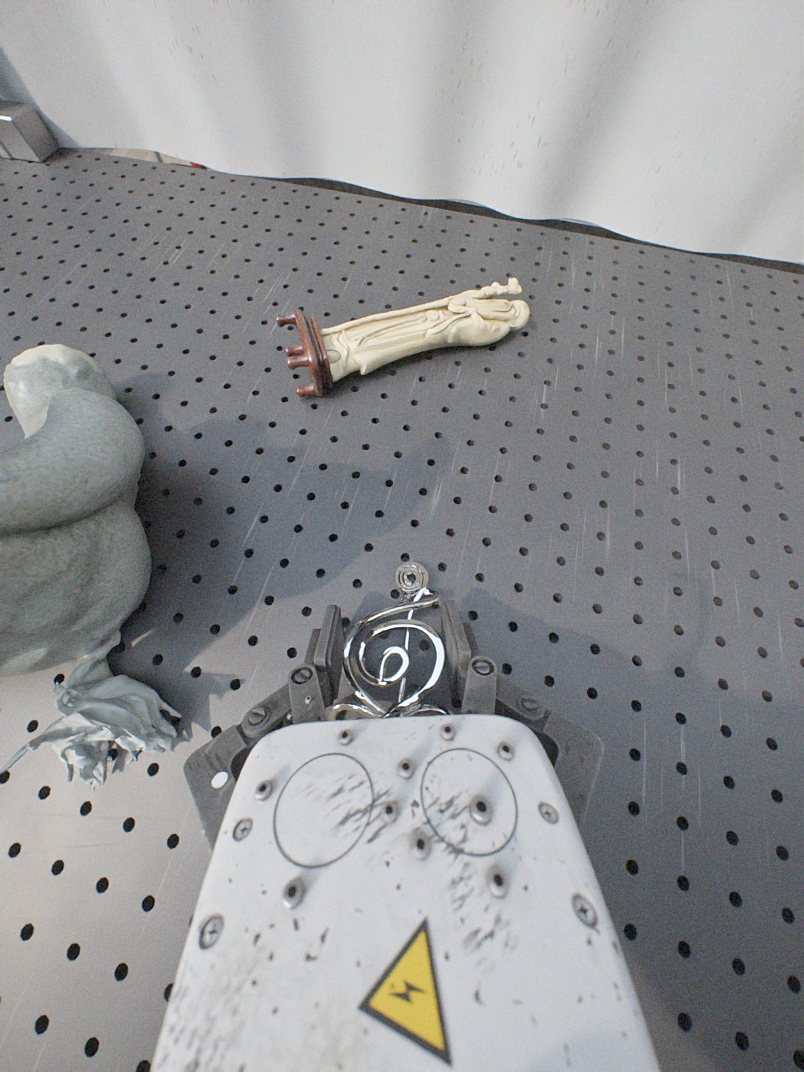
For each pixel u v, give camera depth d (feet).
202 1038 0.189
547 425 0.826
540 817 0.282
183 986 0.209
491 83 0.913
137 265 1.025
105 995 0.467
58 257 1.037
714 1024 0.463
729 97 0.804
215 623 0.651
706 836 0.540
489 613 0.663
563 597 0.676
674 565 0.702
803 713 0.604
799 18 0.688
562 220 1.247
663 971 0.482
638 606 0.671
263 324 0.954
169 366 0.881
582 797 0.337
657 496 0.759
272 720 0.417
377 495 0.753
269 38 0.918
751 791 0.562
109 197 1.153
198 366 0.882
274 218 1.116
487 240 1.084
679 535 0.726
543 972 0.205
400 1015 0.188
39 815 0.540
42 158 1.225
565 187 1.052
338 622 0.563
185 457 0.783
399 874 0.245
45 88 1.130
